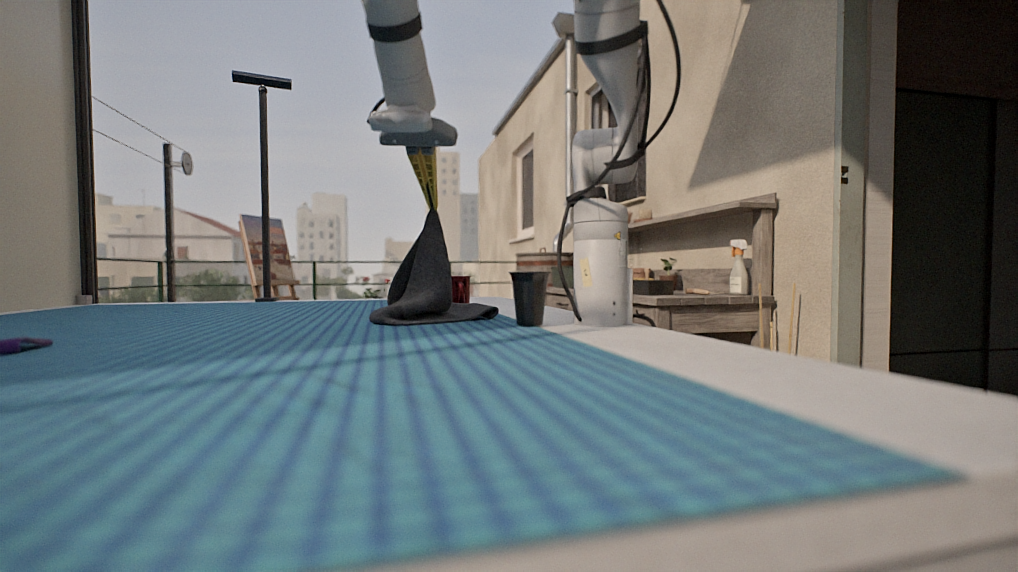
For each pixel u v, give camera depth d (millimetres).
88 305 1345
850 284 1636
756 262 1887
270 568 140
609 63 676
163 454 230
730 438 248
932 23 2985
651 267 2791
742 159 2059
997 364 3298
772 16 1889
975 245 3257
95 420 284
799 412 298
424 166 792
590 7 639
